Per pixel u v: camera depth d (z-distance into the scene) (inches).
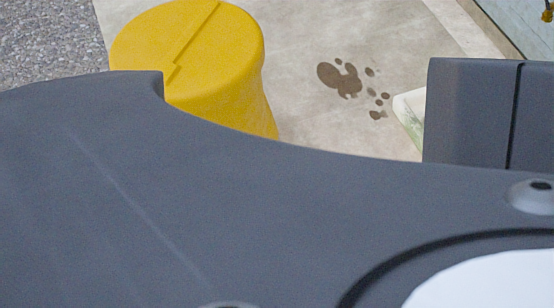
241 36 65.70
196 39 65.81
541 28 74.05
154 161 1.99
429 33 88.23
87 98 2.73
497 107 3.70
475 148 3.93
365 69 84.57
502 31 82.45
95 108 2.53
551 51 74.32
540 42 75.65
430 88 4.89
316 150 2.07
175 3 69.57
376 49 86.78
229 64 63.33
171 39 66.04
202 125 2.28
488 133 3.80
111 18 93.86
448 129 4.28
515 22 78.80
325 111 80.56
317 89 82.88
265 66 85.89
